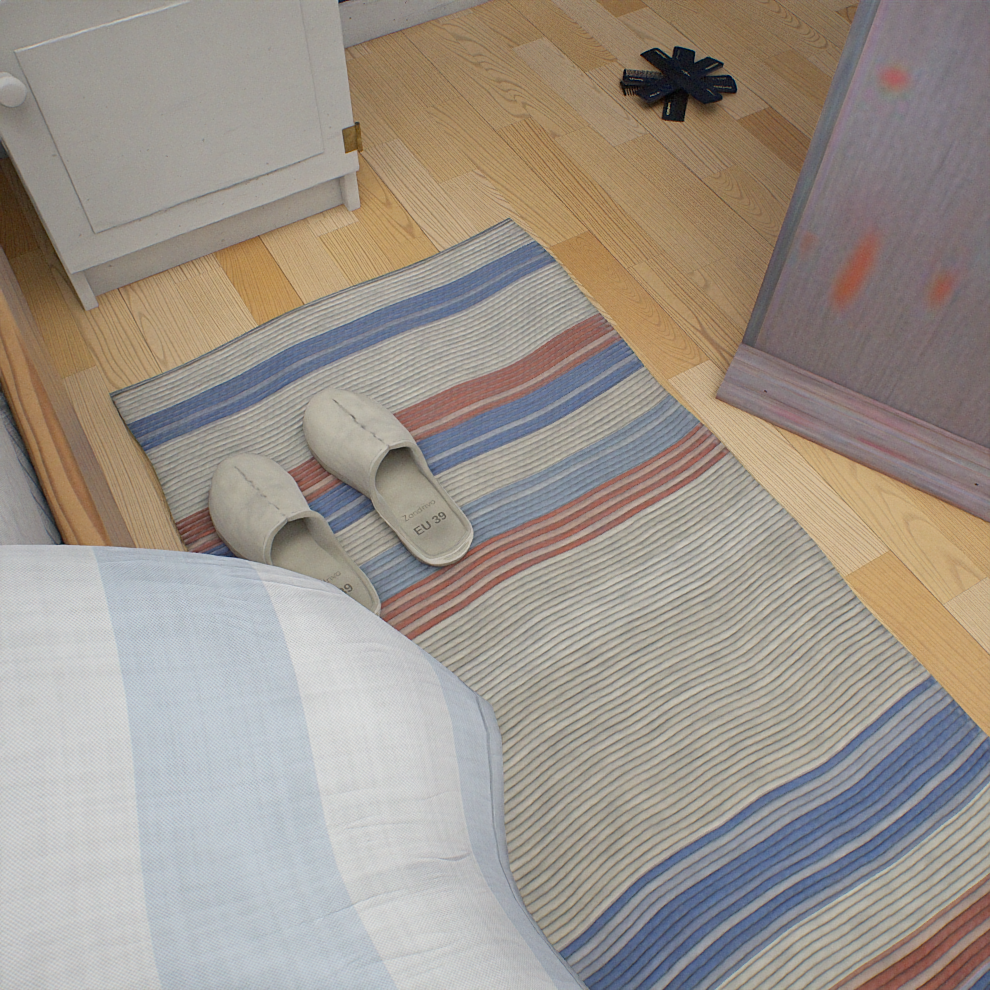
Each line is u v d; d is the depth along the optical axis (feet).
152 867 0.858
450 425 3.660
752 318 3.544
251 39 3.410
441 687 1.144
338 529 3.401
